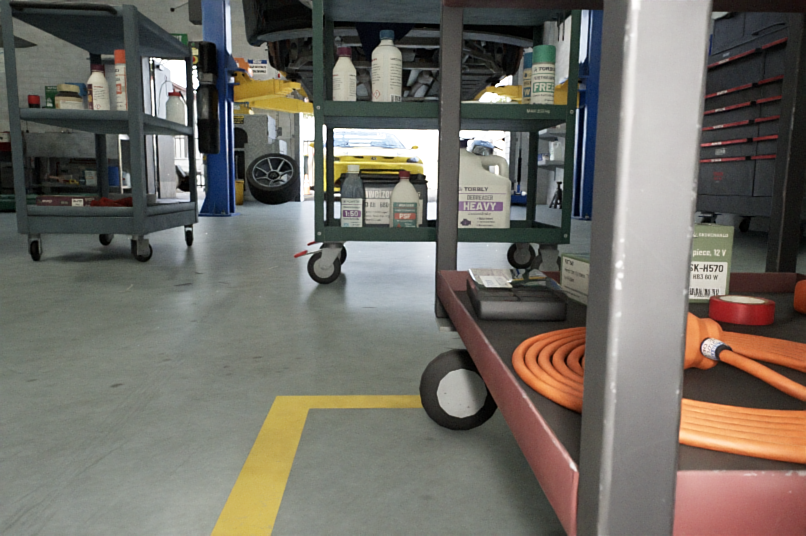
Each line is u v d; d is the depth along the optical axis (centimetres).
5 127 933.3
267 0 334.3
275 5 332.7
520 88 490.4
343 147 1088.4
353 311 148.1
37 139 879.1
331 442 73.5
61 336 121.6
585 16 544.1
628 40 18.7
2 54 919.7
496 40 342.7
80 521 56.3
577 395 36.9
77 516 57.1
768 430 31.9
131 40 217.5
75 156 884.2
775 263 78.8
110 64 926.8
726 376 43.4
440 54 74.0
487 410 76.3
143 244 230.1
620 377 20.0
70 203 229.3
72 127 253.2
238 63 838.4
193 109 285.6
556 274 77.0
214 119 507.8
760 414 34.5
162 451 70.7
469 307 66.2
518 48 401.3
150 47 264.8
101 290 172.1
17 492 61.4
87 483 63.2
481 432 77.0
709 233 69.3
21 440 73.5
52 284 181.0
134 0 917.8
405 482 63.9
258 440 73.7
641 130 19.0
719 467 29.4
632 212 19.3
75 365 102.9
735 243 339.9
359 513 57.9
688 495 23.4
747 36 353.2
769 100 317.2
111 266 219.6
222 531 54.7
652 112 18.9
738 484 23.4
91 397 87.9
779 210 78.1
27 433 75.5
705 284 70.0
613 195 19.6
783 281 78.3
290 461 68.3
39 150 881.1
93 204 234.1
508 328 56.8
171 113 1056.9
